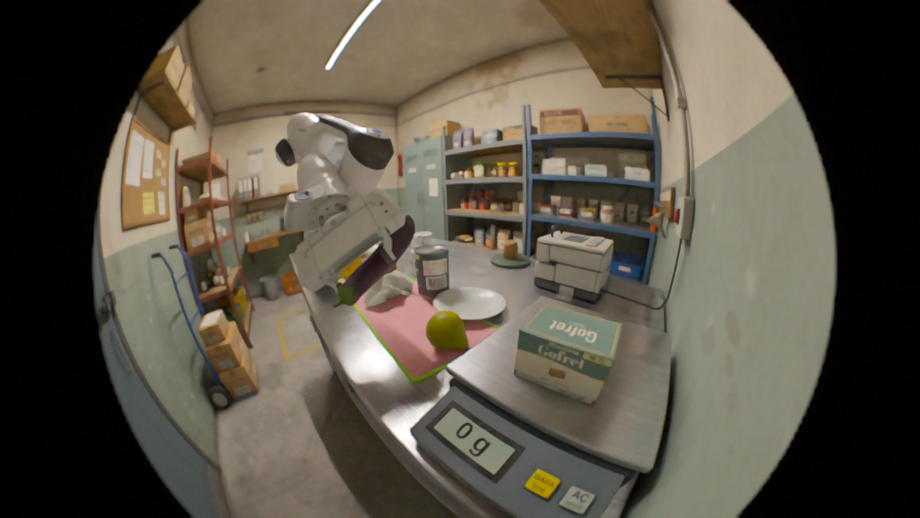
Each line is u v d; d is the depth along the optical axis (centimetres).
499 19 120.8
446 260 57.1
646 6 14.9
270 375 121.5
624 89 124.8
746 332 6.9
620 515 8.7
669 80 34.0
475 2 97.9
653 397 16.7
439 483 16.7
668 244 63.5
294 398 108.1
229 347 88.1
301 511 39.3
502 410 21.3
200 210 102.2
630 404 17.0
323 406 108.1
